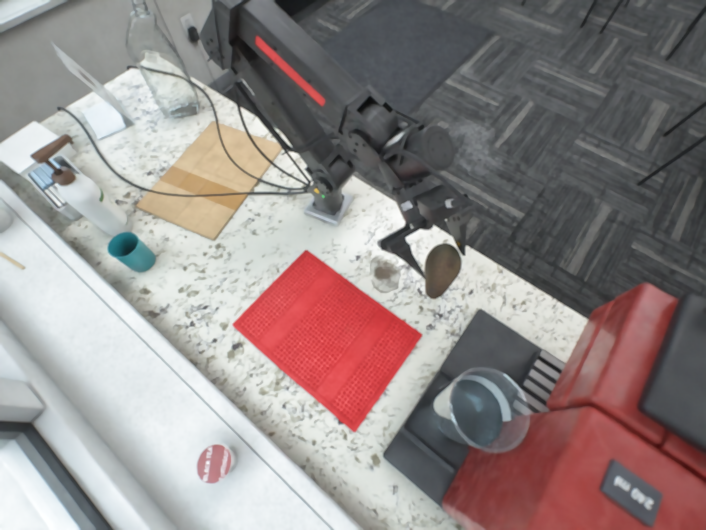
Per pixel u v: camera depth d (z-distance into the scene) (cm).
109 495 45.0
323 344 63.0
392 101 218.1
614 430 29.9
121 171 81.9
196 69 200.3
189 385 56.2
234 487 49.9
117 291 68.1
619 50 242.0
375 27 253.9
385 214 76.3
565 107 216.2
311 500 49.2
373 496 52.9
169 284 68.8
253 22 45.1
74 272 65.9
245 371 61.2
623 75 229.9
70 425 49.4
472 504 39.6
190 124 88.9
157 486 49.9
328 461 55.0
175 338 63.9
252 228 74.7
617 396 31.1
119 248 67.6
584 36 249.5
